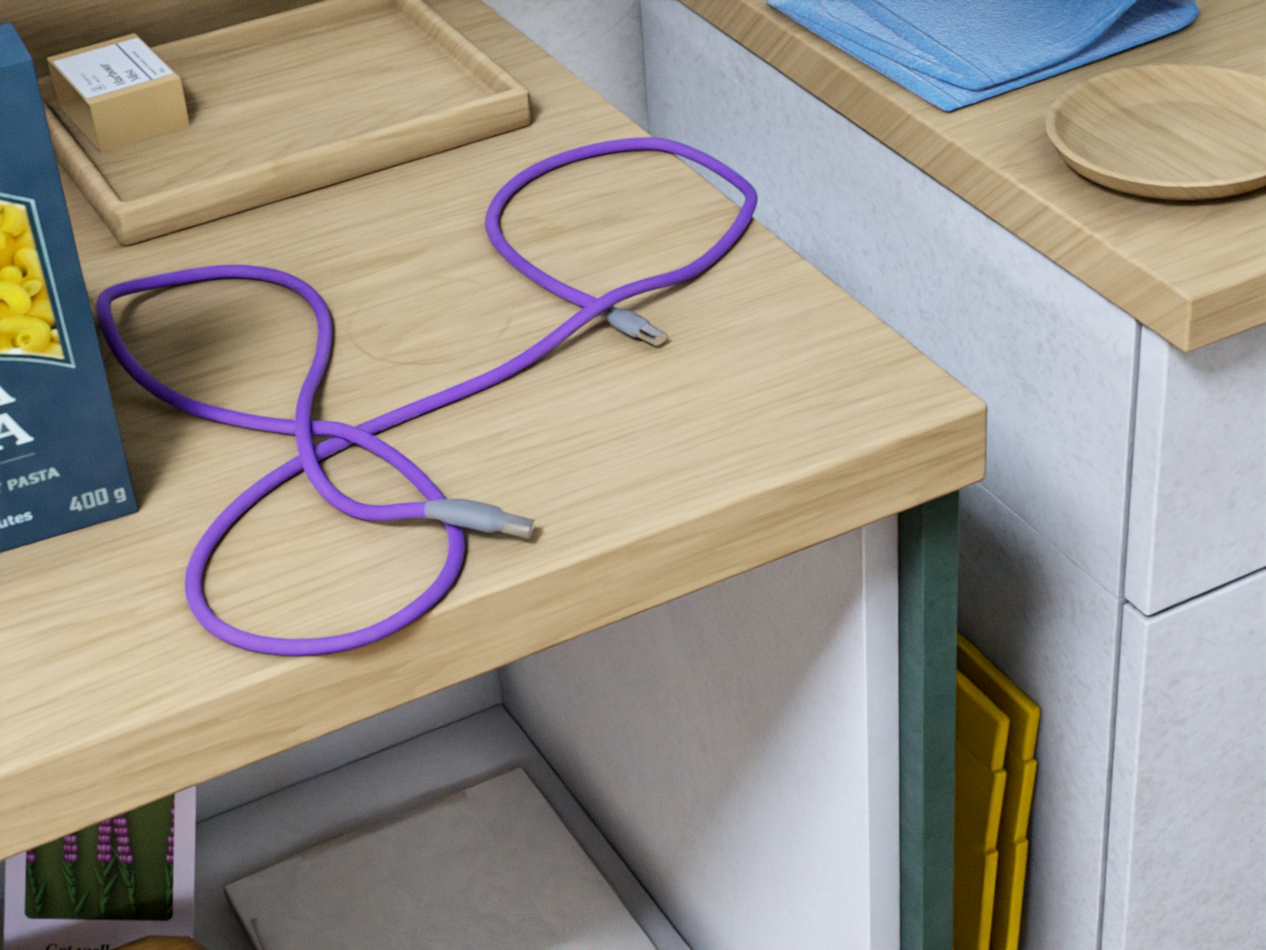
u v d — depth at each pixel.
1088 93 1.110
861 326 0.981
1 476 0.875
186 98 1.187
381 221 1.083
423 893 1.402
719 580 0.906
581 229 1.064
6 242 0.829
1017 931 1.290
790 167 1.278
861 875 1.108
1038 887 1.292
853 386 0.945
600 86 1.401
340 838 1.444
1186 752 1.173
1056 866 1.265
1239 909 1.267
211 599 0.860
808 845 1.156
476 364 0.978
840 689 1.060
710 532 0.891
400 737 1.533
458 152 1.134
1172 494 1.070
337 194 1.108
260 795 1.501
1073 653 1.174
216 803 1.487
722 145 1.345
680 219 1.066
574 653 1.389
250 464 0.929
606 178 1.102
